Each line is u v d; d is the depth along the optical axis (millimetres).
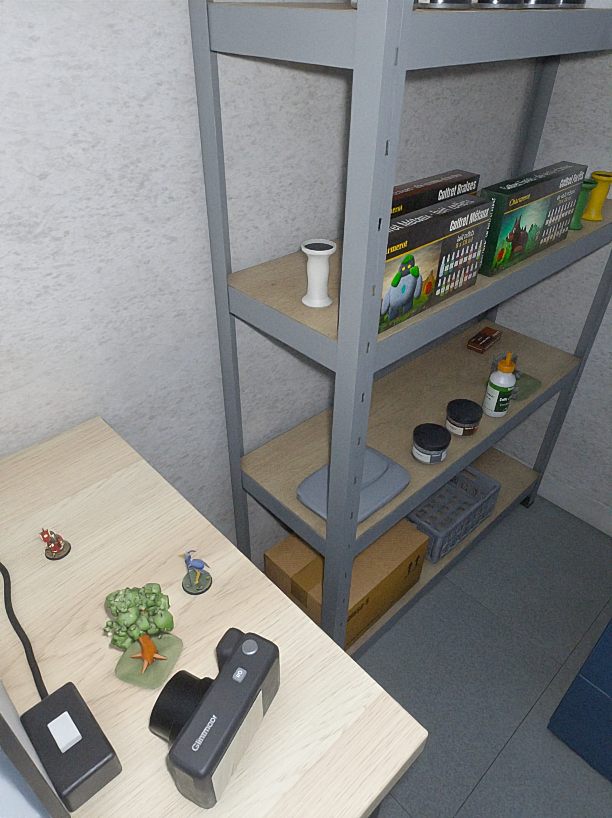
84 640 537
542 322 1509
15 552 618
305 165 888
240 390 1023
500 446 1789
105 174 678
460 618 1399
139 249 755
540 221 905
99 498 685
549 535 1618
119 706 488
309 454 1102
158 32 646
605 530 1622
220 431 1037
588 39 721
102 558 614
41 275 680
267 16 571
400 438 1146
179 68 682
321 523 960
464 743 1166
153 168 717
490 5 615
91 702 491
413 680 1271
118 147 674
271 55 588
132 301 783
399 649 1330
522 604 1434
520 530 1631
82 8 584
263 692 456
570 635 1367
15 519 656
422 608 1420
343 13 506
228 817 424
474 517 1434
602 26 731
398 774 461
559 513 1687
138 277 773
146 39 641
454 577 1496
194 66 682
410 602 1310
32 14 557
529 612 1416
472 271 822
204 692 441
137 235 743
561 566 1531
